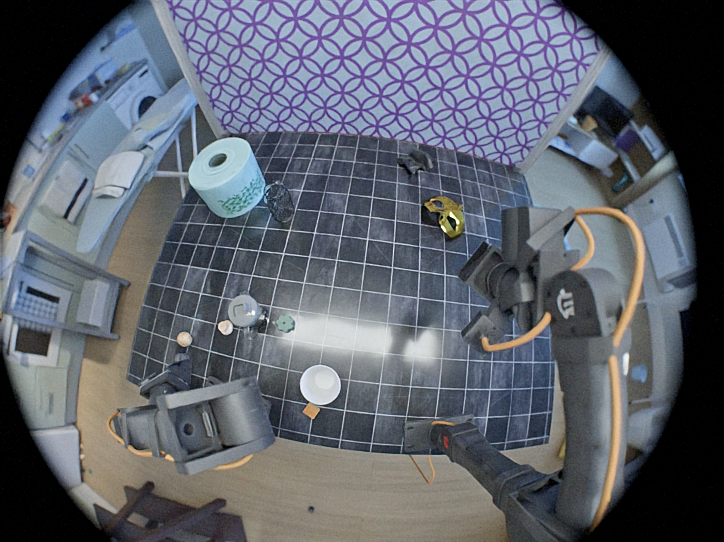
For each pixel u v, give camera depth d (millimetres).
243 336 570
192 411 215
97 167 1103
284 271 626
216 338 567
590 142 1457
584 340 125
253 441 212
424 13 354
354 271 625
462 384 527
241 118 754
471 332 267
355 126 767
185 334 537
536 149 634
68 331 1022
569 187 1677
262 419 234
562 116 471
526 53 362
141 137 604
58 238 902
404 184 721
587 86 341
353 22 409
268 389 528
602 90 1009
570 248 1438
